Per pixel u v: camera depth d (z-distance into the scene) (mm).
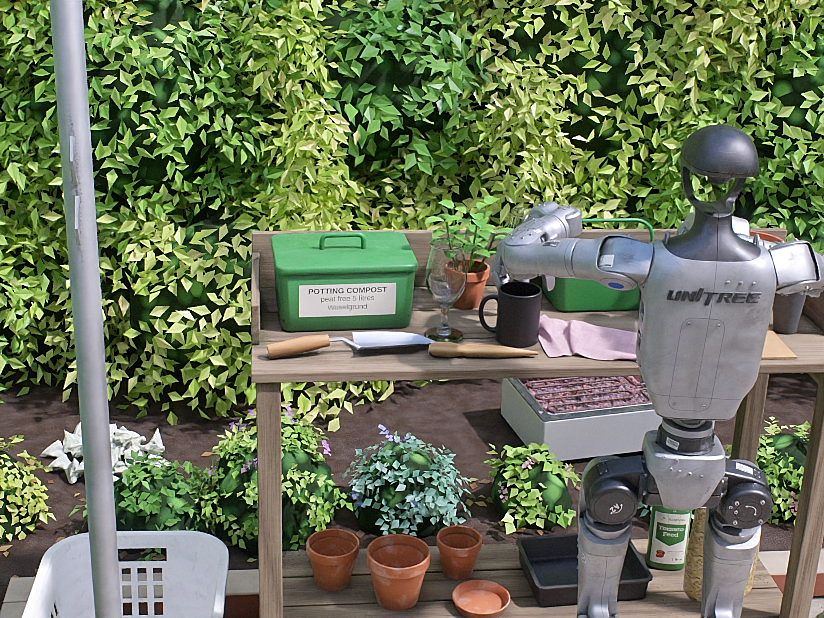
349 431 3712
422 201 3879
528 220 2308
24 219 3757
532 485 3237
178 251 3553
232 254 3651
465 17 3852
